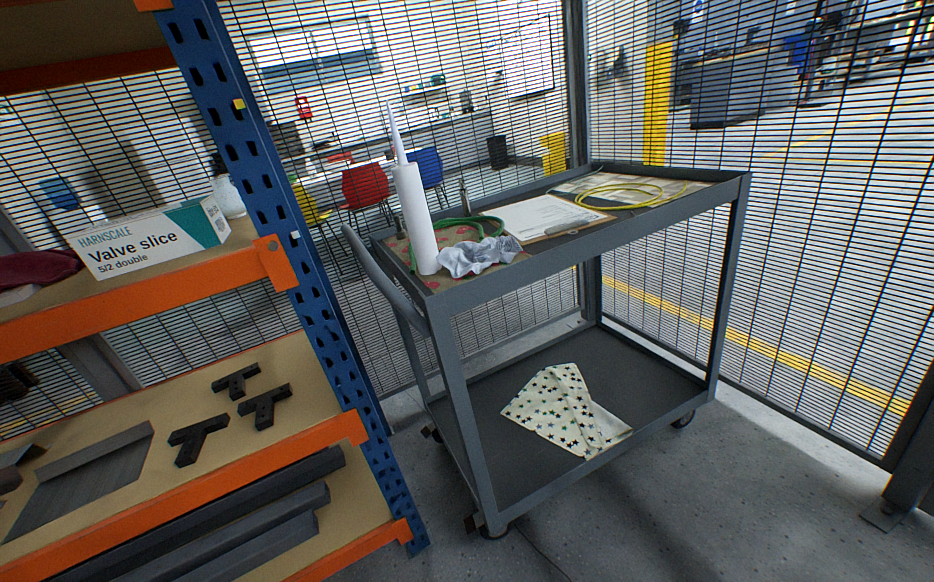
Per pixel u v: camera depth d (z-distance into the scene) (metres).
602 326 1.498
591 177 1.154
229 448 0.761
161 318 3.126
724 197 0.804
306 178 3.876
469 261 0.710
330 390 0.862
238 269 0.591
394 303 0.602
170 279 0.559
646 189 0.932
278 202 0.579
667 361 1.236
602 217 0.814
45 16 0.549
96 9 0.565
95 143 4.753
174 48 0.469
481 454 0.786
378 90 5.823
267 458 0.735
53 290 0.621
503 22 5.053
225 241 0.683
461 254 0.717
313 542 0.954
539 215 0.919
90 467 0.797
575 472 0.965
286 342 1.116
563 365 1.351
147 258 0.628
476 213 1.069
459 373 0.680
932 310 0.730
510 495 0.959
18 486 0.792
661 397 1.134
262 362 1.041
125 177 4.990
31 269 0.666
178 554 0.950
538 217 0.907
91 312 0.535
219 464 0.727
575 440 1.062
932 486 0.816
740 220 0.852
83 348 1.023
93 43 0.693
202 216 0.638
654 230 0.754
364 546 0.937
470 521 0.977
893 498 0.889
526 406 1.214
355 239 0.773
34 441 0.931
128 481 0.735
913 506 0.861
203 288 0.581
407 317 0.621
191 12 0.464
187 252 0.648
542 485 0.965
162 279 0.555
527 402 1.229
